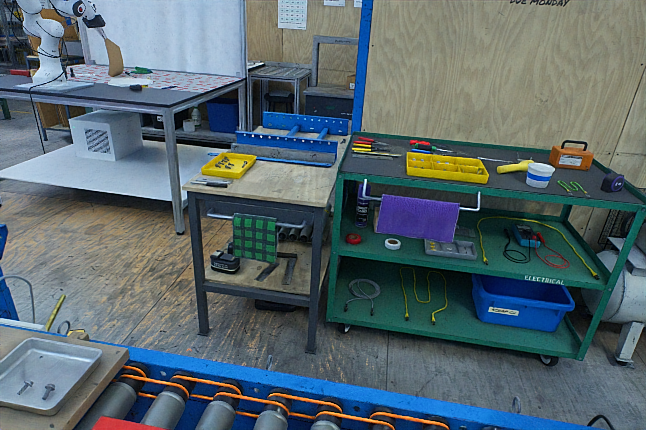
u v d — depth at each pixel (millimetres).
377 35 1942
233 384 696
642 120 1905
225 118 4225
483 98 1979
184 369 720
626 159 1986
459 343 2033
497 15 1829
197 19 3460
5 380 631
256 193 1632
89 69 3482
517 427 652
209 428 616
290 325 2084
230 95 4684
